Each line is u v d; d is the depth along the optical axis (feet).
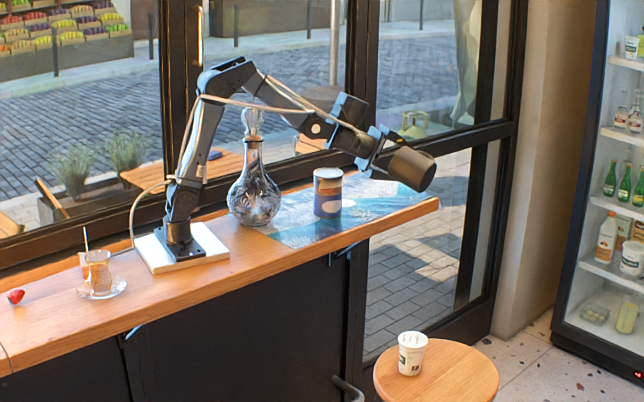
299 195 6.047
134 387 5.602
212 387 6.376
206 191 5.532
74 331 3.832
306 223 5.458
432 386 5.085
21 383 4.803
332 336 7.454
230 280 4.613
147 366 5.640
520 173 9.014
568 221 10.306
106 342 5.319
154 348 5.713
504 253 9.597
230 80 4.465
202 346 6.116
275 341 6.811
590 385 8.832
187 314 5.869
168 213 4.795
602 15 7.602
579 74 9.070
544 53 8.164
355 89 6.382
